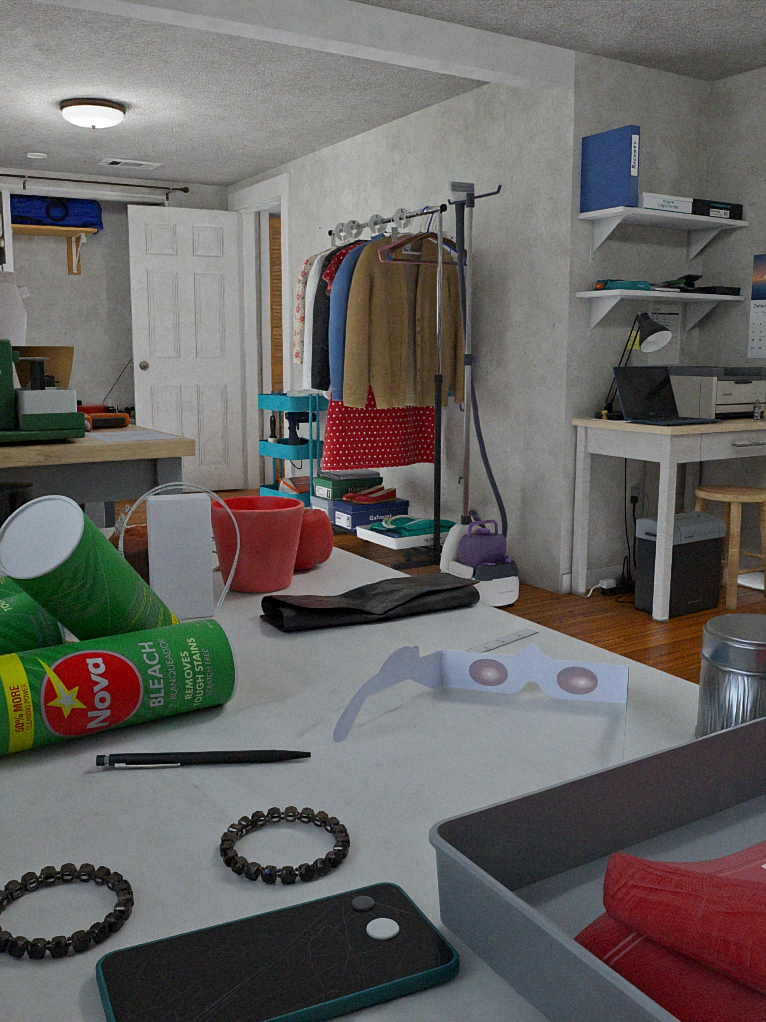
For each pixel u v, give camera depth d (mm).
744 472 4013
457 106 4244
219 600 937
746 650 596
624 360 3943
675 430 3384
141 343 6337
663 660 3098
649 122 3823
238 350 6639
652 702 712
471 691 736
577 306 3763
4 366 1434
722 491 3766
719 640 611
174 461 1555
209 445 6656
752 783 550
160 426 6482
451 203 3700
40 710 601
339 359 4043
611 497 4021
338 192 5259
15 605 681
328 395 4399
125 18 3214
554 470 3899
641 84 3771
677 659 3108
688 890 366
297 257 5771
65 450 1440
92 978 395
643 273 3928
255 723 672
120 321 6947
